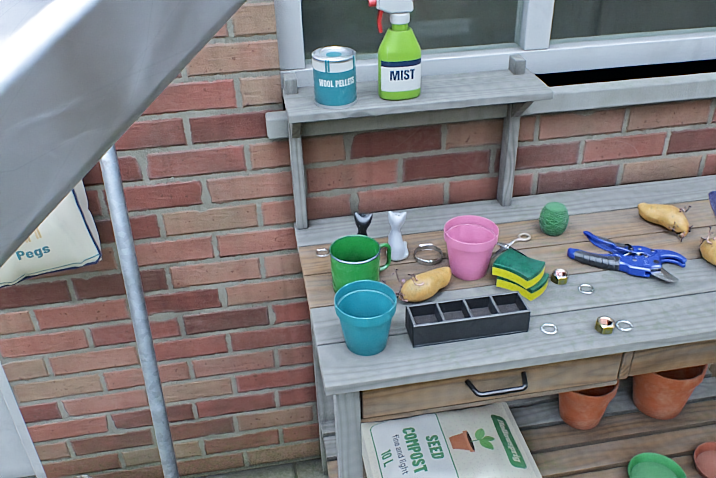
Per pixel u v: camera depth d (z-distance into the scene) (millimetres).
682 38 1707
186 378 1891
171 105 1489
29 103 84
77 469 1998
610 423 1942
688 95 1658
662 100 1653
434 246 1549
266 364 1915
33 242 1412
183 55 101
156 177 1569
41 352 1764
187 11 100
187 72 1458
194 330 1811
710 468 1805
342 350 1292
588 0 3107
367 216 1477
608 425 1936
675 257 1479
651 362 1390
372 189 1683
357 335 1243
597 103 1626
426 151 1654
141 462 2028
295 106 1408
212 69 1464
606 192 1754
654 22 2736
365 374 1239
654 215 1599
